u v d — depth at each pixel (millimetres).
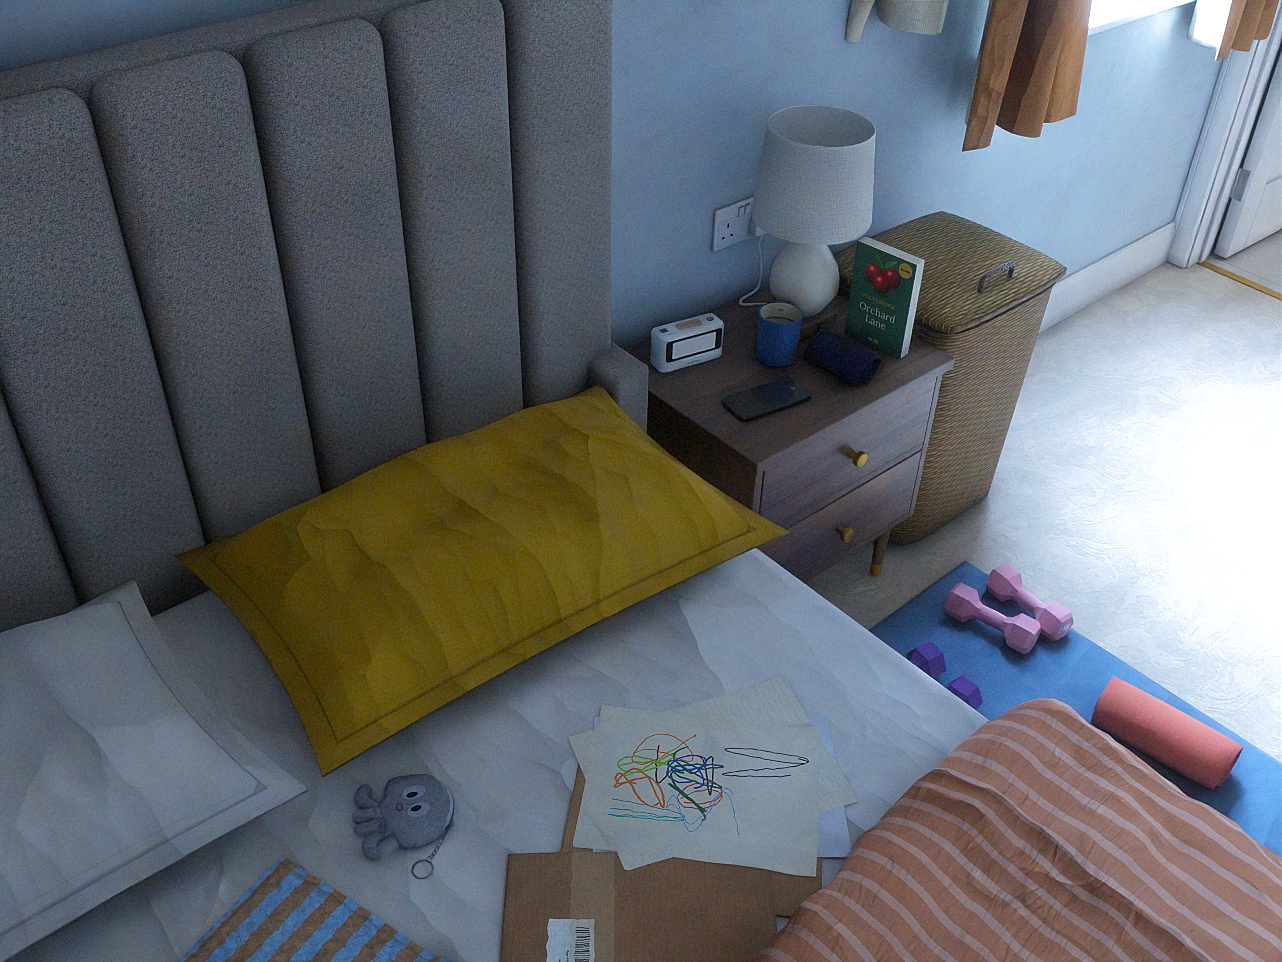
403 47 1522
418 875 1343
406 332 1753
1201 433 3047
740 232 2337
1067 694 2344
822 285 2229
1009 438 3011
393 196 1622
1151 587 2596
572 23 1670
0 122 1253
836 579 2597
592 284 1955
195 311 1510
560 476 1651
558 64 1690
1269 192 3738
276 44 1423
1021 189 2980
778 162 2075
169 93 1352
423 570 1495
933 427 2452
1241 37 3002
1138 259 3615
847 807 1427
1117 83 3036
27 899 1203
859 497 2308
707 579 1730
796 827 1398
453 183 1674
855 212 2108
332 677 1424
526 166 1753
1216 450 2991
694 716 1529
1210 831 1319
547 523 1575
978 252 2481
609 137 1824
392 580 1482
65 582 1588
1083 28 2496
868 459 2256
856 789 1448
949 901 1255
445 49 1559
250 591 1577
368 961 1256
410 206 1661
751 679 1583
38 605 1568
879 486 2340
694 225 2253
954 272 2411
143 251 1432
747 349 2266
